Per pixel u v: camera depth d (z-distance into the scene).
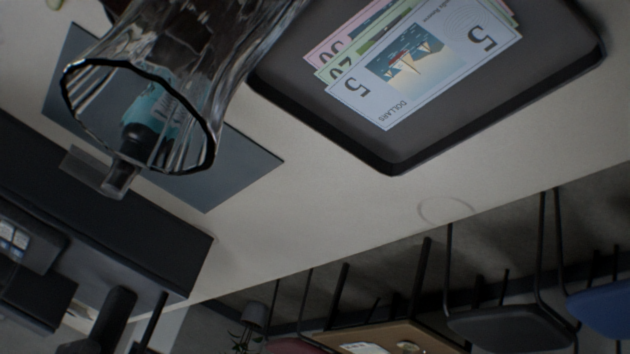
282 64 0.430
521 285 2.448
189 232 0.763
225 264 0.864
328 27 0.382
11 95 0.608
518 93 0.372
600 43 0.297
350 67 0.403
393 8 0.347
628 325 1.591
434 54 0.368
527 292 2.401
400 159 0.484
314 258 0.740
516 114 0.402
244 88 0.476
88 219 0.680
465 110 0.412
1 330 3.199
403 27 0.355
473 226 2.232
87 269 0.775
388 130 0.461
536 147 0.426
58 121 0.622
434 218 0.565
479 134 0.435
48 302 0.837
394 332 2.274
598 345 1.932
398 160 0.486
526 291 2.401
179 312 3.661
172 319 3.616
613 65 0.330
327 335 2.591
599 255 2.121
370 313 3.128
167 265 0.729
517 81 0.369
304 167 0.556
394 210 0.575
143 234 0.721
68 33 0.470
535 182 0.463
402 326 2.183
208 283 0.976
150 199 0.739
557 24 0.316
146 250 0.717
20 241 0.665
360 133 0.476
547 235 2.119
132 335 3.422
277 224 0.685
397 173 0.483
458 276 2.659
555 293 2.263
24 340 3.276
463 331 2.009
